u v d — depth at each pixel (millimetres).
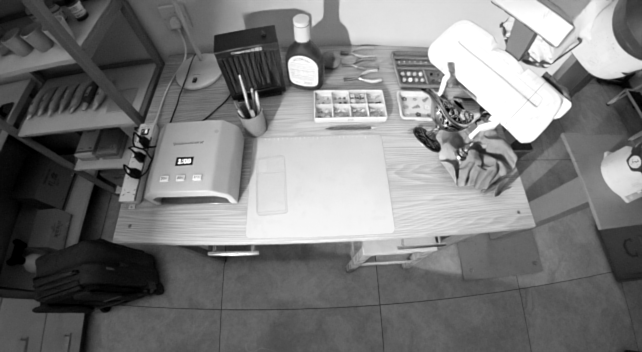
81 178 1298
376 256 1351
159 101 796
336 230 635
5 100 818
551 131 1712
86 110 810
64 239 1136
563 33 201
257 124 691
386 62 874
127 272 1026
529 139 311
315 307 1246
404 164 712
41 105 792
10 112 791
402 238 655
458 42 348
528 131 308
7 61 541
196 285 1272
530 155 1621
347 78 833
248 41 637
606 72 282
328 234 630
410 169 707
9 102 813
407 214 655
